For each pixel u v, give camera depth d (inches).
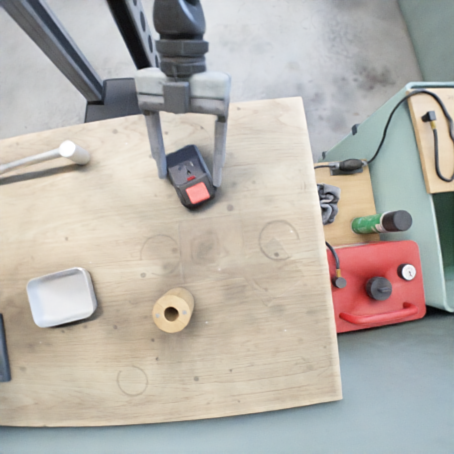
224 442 14.07
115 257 16.34
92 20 54.59
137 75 10.44
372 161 30.63
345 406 15.71
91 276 16.28
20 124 53.24
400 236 27.32
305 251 16.35
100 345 16.04
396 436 12.37
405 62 53.95
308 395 15.86
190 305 14.31
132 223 16.45
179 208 16.49
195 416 15.79
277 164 16.65
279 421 15.30
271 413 16.19
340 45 54.12
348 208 30.35
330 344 16.03
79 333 16.08
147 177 16.61
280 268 16.28
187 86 10.05
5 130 53.18
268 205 16.50
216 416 15.80
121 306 16.16
